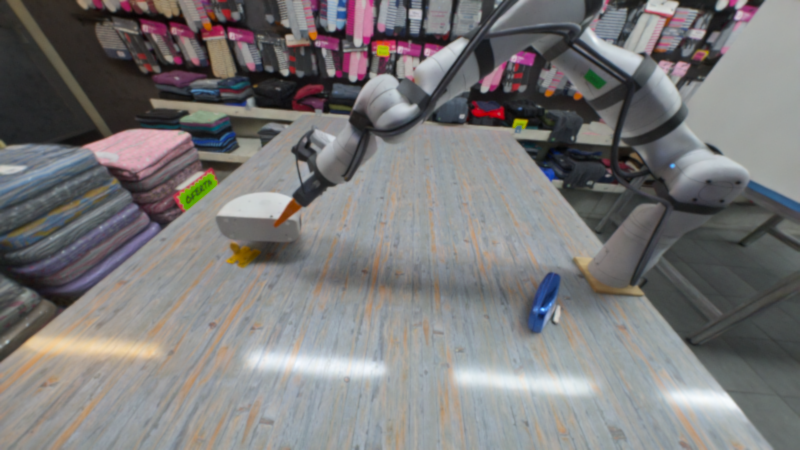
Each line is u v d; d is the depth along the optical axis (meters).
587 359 0.499
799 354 1.409
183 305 0.537
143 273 0.594
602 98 0.428
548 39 0.412
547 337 0.530
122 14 2.119
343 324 0.525
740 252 2.055
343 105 2.060
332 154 0.456
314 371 0.453
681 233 0.508
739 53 1.301
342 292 0.585
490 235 0.774
